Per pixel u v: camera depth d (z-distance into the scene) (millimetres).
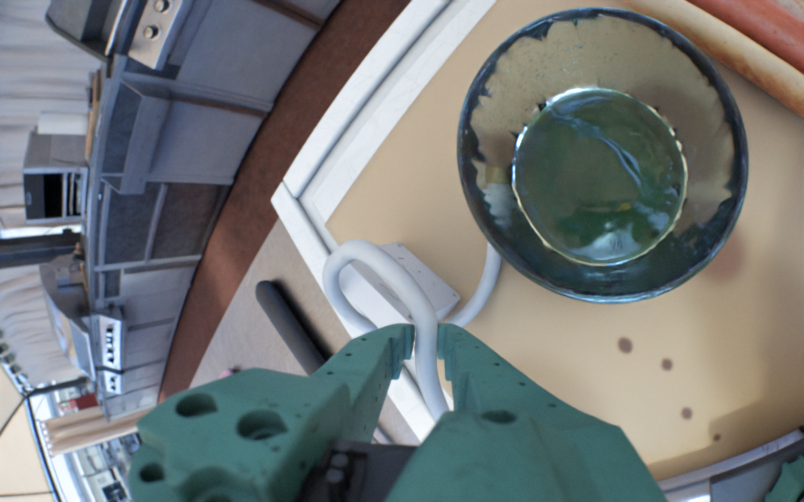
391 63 174
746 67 61
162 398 3813
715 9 59
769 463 60
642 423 116
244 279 336
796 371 69
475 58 144
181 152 1435
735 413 88
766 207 78
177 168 1495
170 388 3414
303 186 227
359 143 192
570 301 134
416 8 157
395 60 173
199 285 2376
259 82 1397
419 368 102
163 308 2392
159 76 1038
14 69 840
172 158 1424
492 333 158
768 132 71
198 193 1738
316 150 213
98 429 3300
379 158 184
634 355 119
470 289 162
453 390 83
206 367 438
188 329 2660
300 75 1485
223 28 1046
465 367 72
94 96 972
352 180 198
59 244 1854
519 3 125
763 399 80
